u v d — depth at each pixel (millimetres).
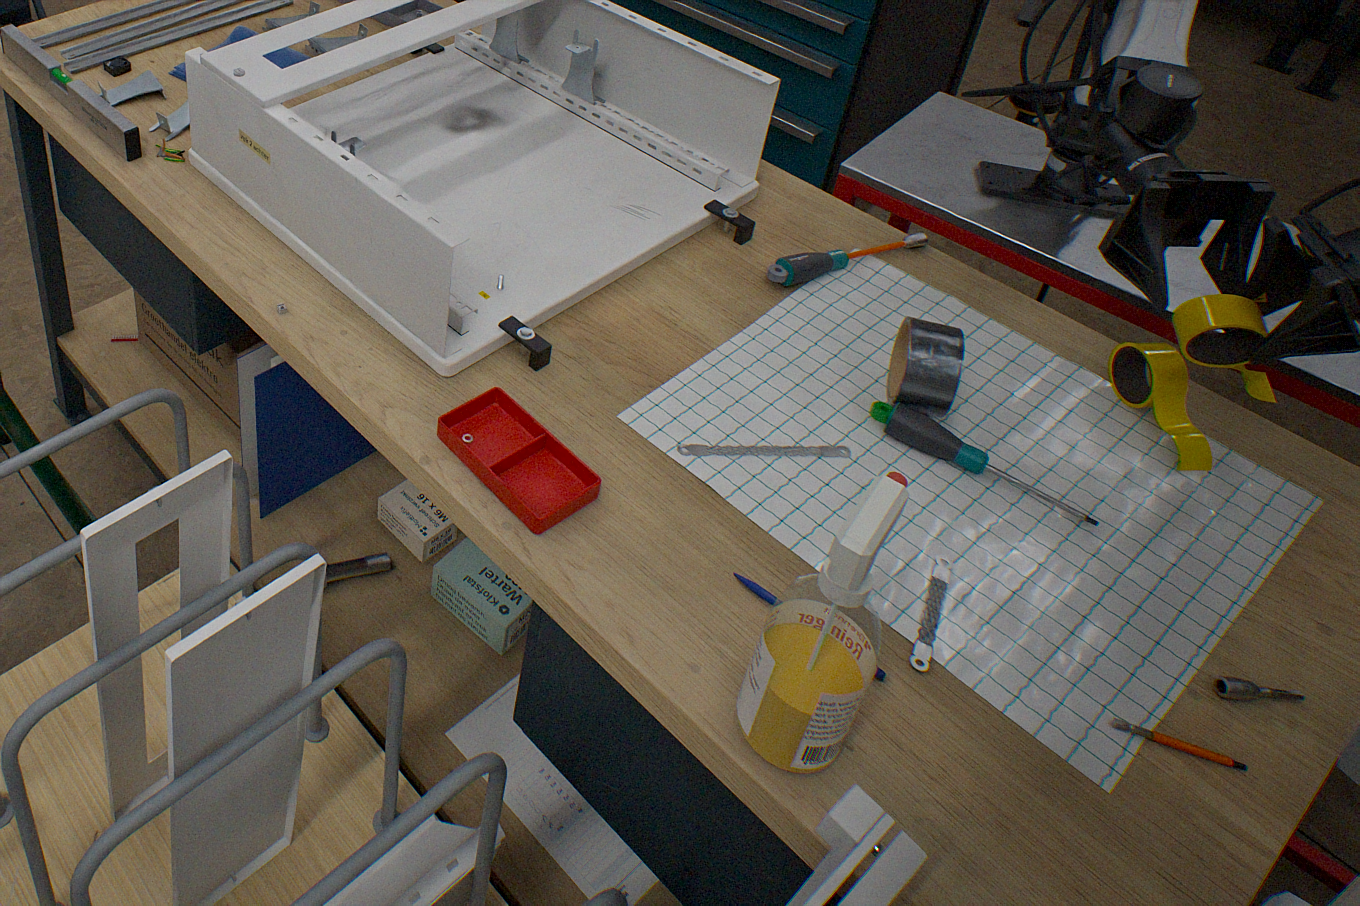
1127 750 909
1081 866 839
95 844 939
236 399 1959
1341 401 1242
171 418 2068
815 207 1513
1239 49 3609
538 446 1164
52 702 1035
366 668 1659
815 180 2624
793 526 1091
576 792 1508
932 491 1123
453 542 1838
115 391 2125
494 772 1006
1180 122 1147
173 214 1519
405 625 1716
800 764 886
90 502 2197
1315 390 1257
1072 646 984
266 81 1430
